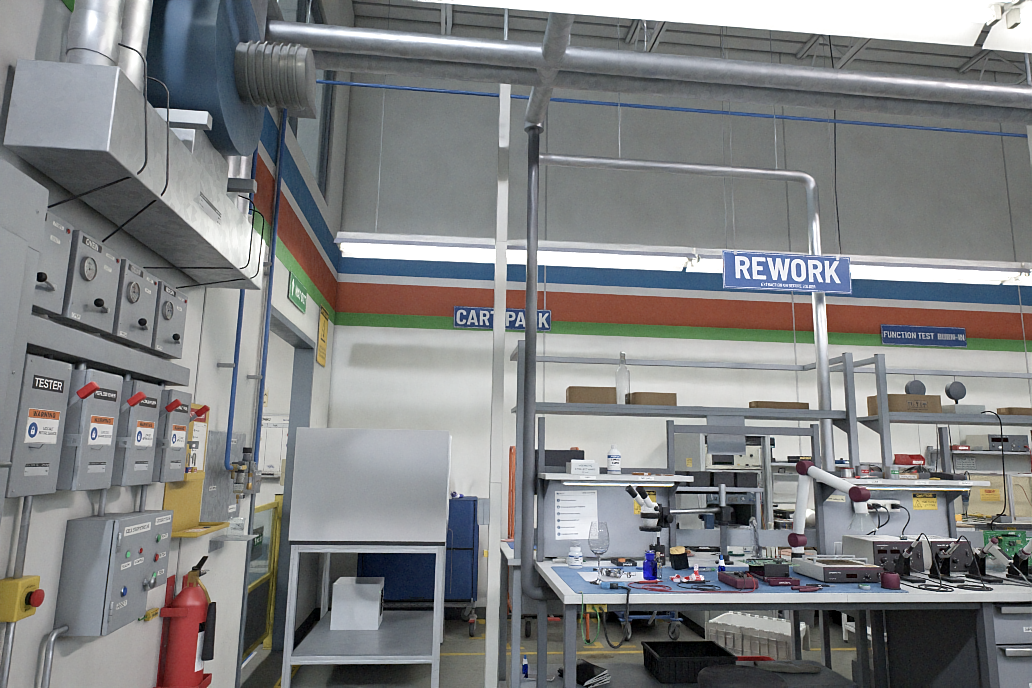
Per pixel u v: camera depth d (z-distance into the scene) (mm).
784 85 2922
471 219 6250
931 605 2502
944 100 3019
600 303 6253
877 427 3500
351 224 6114
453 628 5346
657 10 2060
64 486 1637
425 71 2875
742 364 3844
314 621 5479
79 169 1589
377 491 3979
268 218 3683
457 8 6322
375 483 3985
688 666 3242
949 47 6774
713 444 3348
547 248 4491
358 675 4172
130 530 1890
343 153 6100
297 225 4381
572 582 2542
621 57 2809
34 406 1459
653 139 6599
